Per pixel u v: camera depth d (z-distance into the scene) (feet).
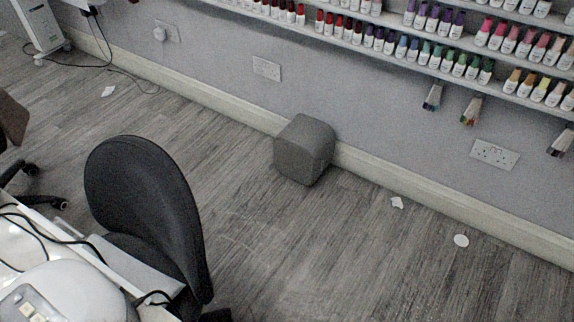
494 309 4.702
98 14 7.347
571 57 3.398
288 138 5.523
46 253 2.358
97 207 3.531
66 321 1.749
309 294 4.843
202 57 6.501
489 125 4.440
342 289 4.883
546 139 4.180
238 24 5.588
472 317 4.641
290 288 4.897
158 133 6.774
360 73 4.964
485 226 5.334
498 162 4.641
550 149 4.075
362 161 5.875
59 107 7.257
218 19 5.745
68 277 1.897
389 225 5.499
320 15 4.525
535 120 4.118
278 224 5.524
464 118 4.405
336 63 5.072
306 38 5.085
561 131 4.041
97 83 7.735
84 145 6.594
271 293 4.856
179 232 2.836
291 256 5.191
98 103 7.325
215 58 6.334
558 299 4.777
